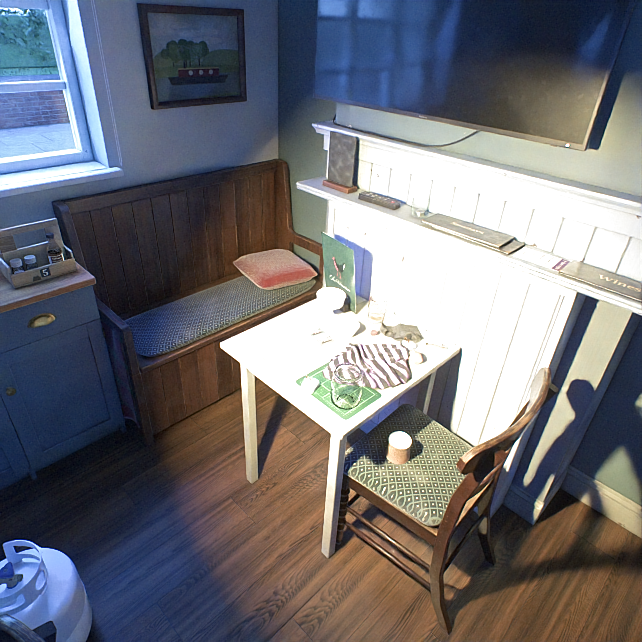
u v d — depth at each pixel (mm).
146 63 2046
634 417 1855
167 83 2146
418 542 1934
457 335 1807
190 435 2363
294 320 1895
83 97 2057
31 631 795
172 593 1722
